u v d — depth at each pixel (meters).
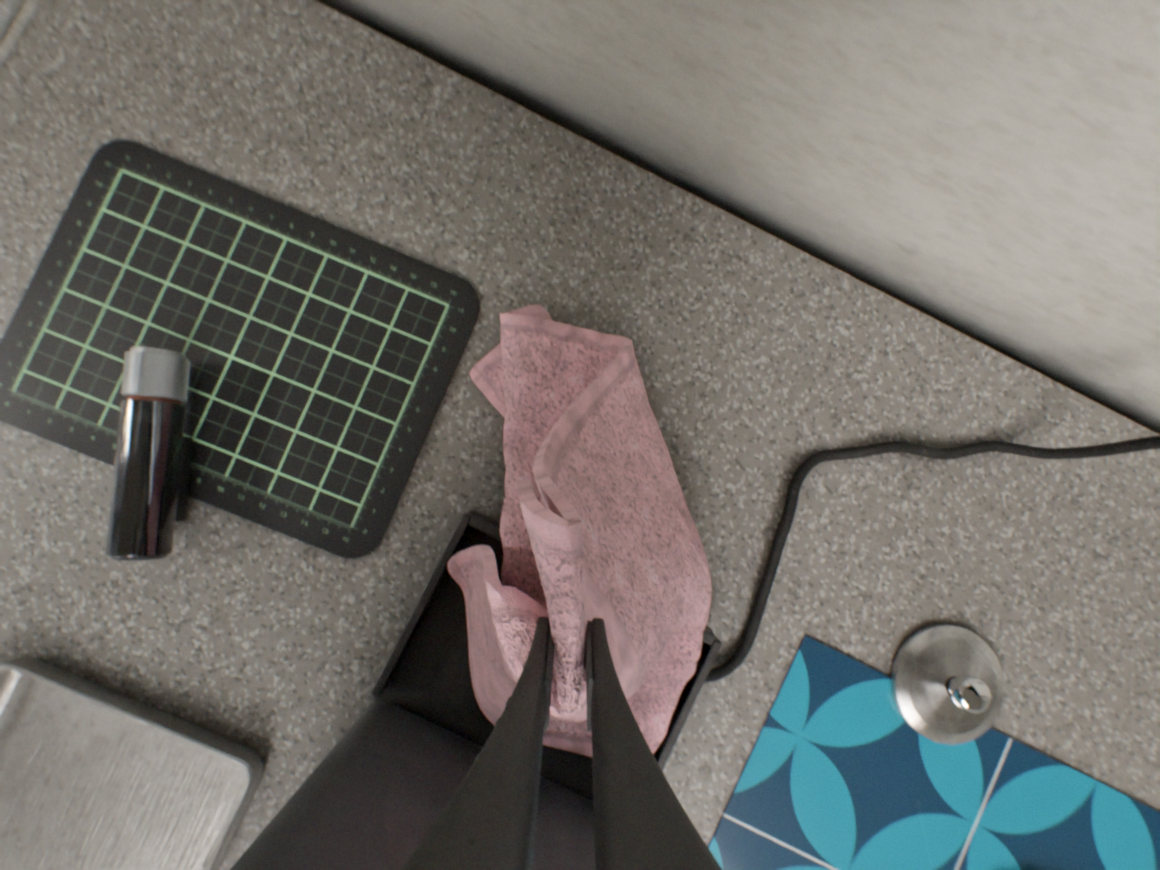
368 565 0.334
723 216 0.357
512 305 0.347
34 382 0.327
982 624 0.350
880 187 0.300
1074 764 0.348
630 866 0.082
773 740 0.338
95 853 0.314
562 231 0.351
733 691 0.340
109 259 0.333
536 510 0.143
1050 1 0.188
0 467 0.326
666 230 0.355
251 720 0.325
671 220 0.355
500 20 0.317
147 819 0.316
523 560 0.297
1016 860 0.341
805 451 0.351
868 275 0.379
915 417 0.356
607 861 0.085
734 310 0.354
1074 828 0.344
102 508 0.328
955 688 0.323
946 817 0.340
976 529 0.354
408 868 0.081
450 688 0.318
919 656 0.339
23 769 0.315
